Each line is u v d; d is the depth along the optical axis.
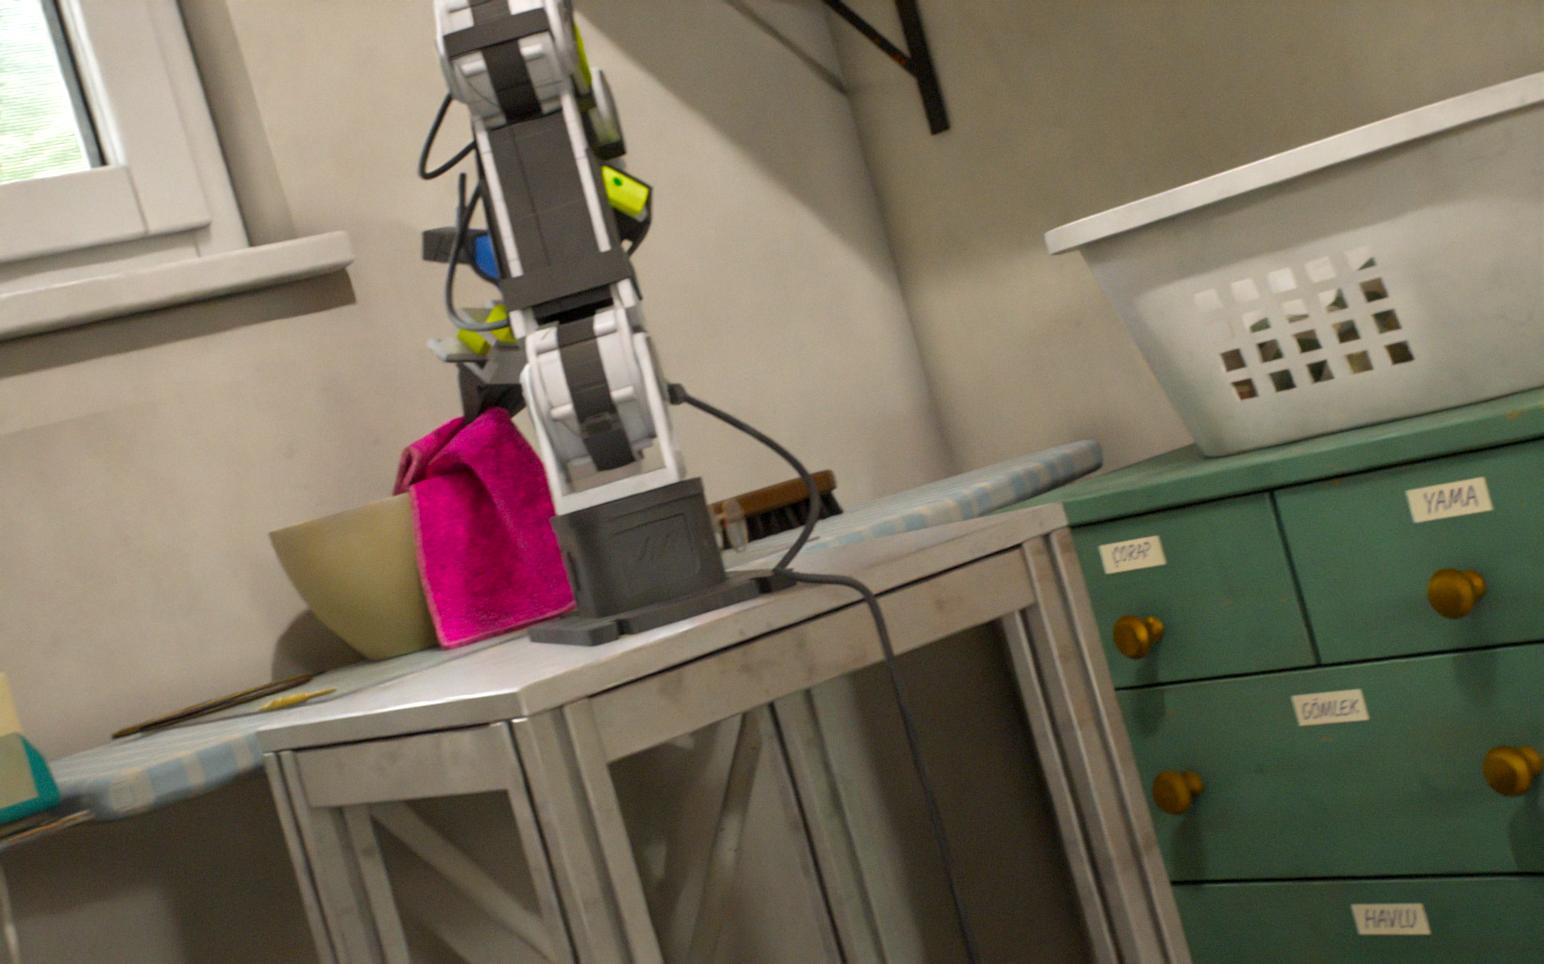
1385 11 2.073
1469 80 2.029
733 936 2.342
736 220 2.465
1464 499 1.684
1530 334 1.719
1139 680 1.947
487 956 2.185
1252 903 1.914
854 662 1.453
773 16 2.531
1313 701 1.822
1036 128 2.389
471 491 1.946
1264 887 1.901
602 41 2.399
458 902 2.176
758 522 2.241
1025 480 2.205
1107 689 1.561
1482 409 1.686
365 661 2.046
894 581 1.475
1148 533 1.904
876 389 2.542
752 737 2.157
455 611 1.898
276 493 2.128
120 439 2.053
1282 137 2.178
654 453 2.366
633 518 1.524
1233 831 1.911
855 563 1.526
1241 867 1.914
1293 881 1.882
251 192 2.217
